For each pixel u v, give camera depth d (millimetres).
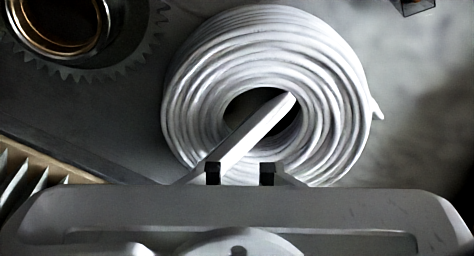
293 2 338
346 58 310
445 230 179
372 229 180
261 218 187
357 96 318
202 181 247
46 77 381
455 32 349
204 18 347
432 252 166
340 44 312
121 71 352
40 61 349
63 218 187
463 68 366
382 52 360
